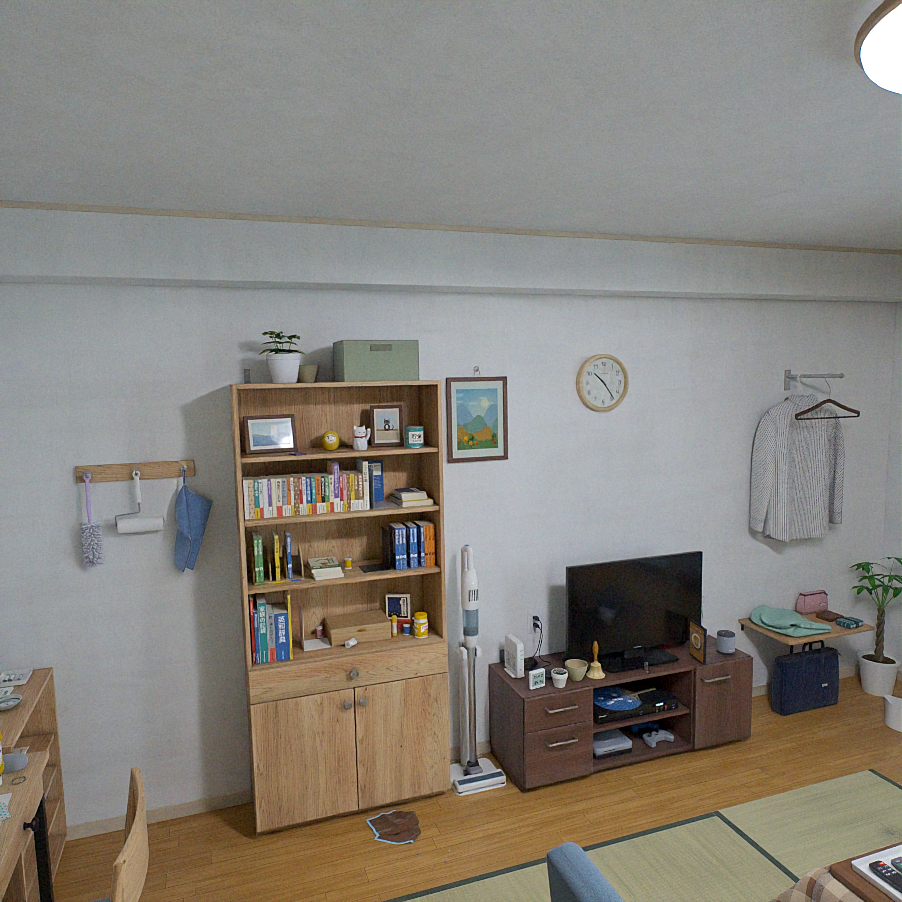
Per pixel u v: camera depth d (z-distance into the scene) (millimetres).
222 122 1653
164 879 2544
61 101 1511
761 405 3700
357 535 3031
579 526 3406
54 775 2706
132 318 2663
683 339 3497
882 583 3771
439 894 2445
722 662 3284
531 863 2591
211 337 2763
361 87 1468
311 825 2836
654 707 3238
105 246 2432
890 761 3217
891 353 3970
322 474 2795
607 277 3095
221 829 2821
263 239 2602
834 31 1264
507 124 1702
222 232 2553
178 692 2858
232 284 2686
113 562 2728
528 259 2962
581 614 3182
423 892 2455
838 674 3749
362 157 1936
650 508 3533
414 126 1703
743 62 1384
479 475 3204
